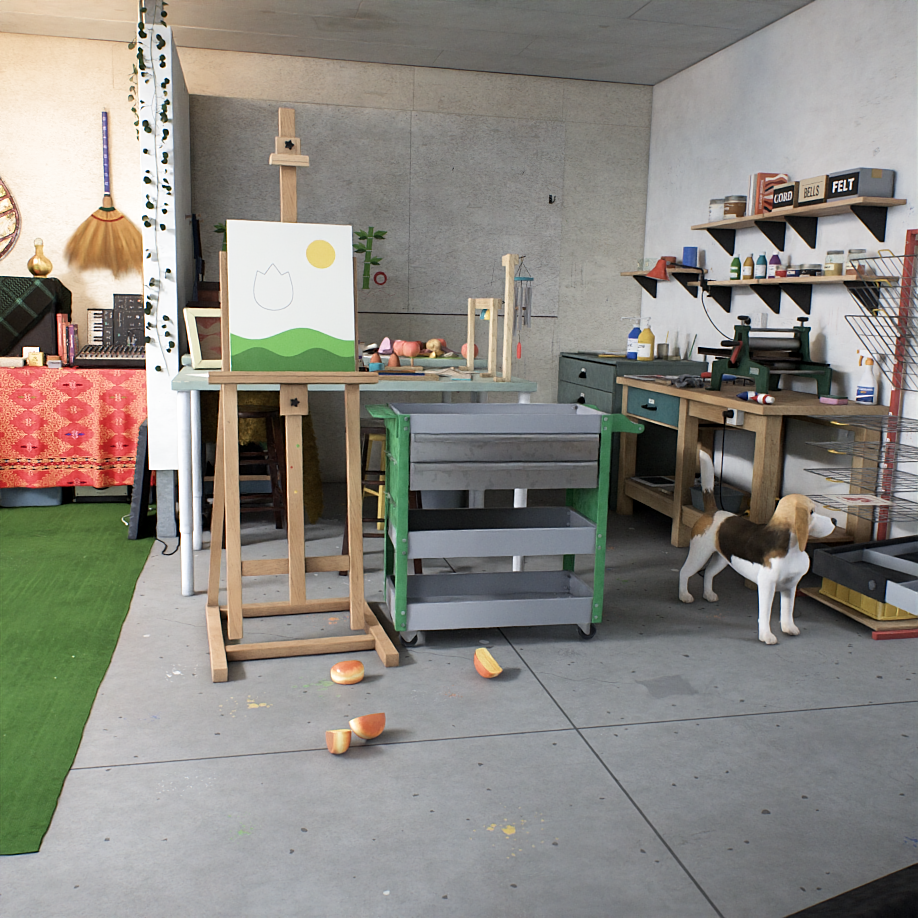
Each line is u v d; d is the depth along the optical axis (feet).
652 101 19.585
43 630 10.323
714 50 16.800
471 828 6.635
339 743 7.547
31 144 17.146
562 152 19.324
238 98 17.802
